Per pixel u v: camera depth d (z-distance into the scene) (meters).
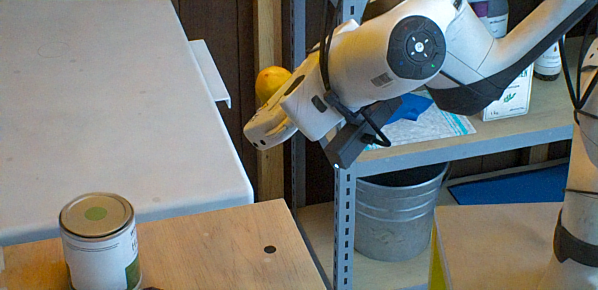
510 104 2.639
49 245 1.665
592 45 1.446
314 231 2.953
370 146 2.552
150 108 2.045
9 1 2.422
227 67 2.812
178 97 2.076
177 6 2.680
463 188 3.099
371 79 1.204
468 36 1.253
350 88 1.252
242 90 2.861
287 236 1.685
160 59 2.196
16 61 2.196
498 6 2.776
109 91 2.096
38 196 1.819
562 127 2.632
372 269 2.822
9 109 2.045
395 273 2.809
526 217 1.731
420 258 2.857
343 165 1.347
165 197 1.817
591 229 1.440
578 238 1.461
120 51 2.224
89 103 2.060
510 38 1.266
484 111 2.628
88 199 1.562
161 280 1.600
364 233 2.816
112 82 2.123
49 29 2.307
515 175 3.148
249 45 2.796
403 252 2.828
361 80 1.218
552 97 2.737
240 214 1.730
